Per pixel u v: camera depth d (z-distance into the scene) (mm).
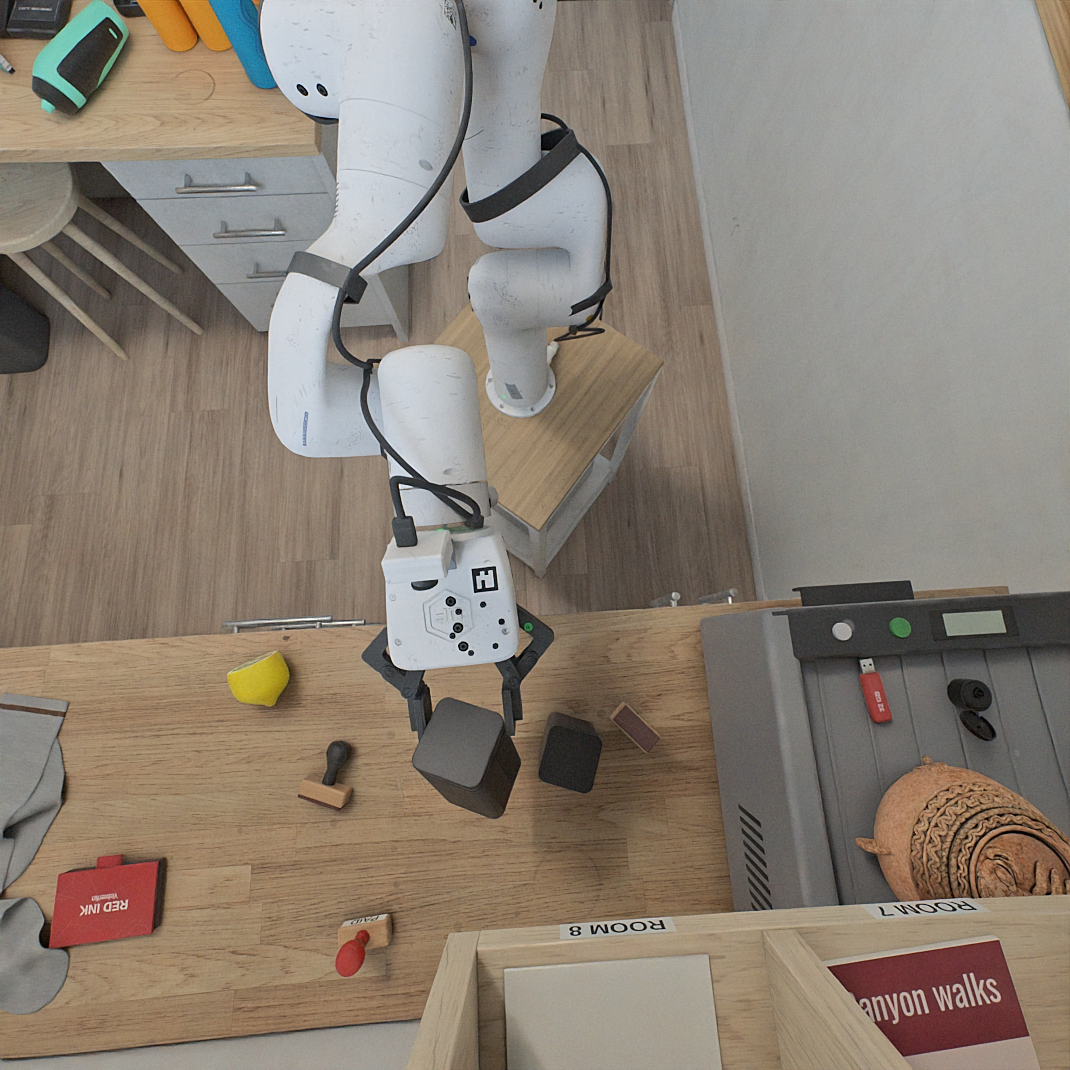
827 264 1142
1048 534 685
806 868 440
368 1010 602
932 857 388
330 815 646
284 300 372
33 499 1658
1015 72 704
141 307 1809
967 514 809
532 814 647
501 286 643
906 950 279
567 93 2024
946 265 824
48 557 1618
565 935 285
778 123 1322
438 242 405
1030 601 489
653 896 628
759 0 1395
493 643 401
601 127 1990
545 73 2044
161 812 646
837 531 1165
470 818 646
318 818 645
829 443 1176
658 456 1701
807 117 1191
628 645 693
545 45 463
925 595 709
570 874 633
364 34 341
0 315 1612
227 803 648
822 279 1165
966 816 386
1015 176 707
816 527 1253
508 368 798
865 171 1003
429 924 620
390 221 375
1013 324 718
